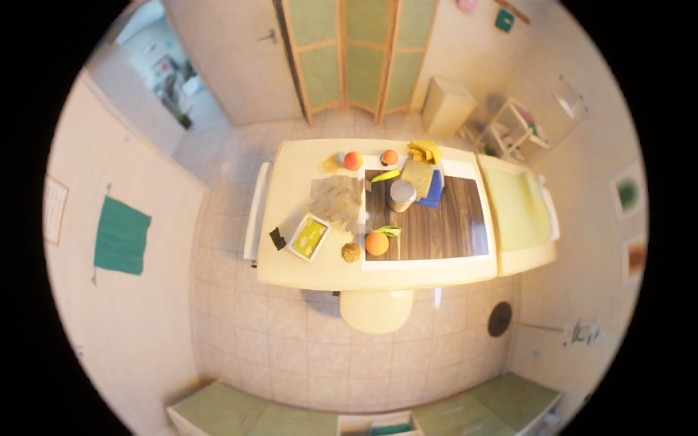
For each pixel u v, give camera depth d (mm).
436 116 1355
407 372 972
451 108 1212
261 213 751
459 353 983
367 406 870
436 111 1307
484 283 1162
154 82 1651
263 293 1199
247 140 1677
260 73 1120
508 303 1053
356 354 1049
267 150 1610
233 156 1616
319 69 1129
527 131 673
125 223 476
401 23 634
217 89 1187
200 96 2275
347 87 1403
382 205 662
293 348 1064
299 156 745
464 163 724
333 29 809
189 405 351
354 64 1118
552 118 560
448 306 1131
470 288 1161
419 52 921
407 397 880
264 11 538
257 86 1262
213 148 1687
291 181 706
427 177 619
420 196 628
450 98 1100
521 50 488
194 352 917
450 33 721
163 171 851
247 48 835
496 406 399
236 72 1051
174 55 1921
